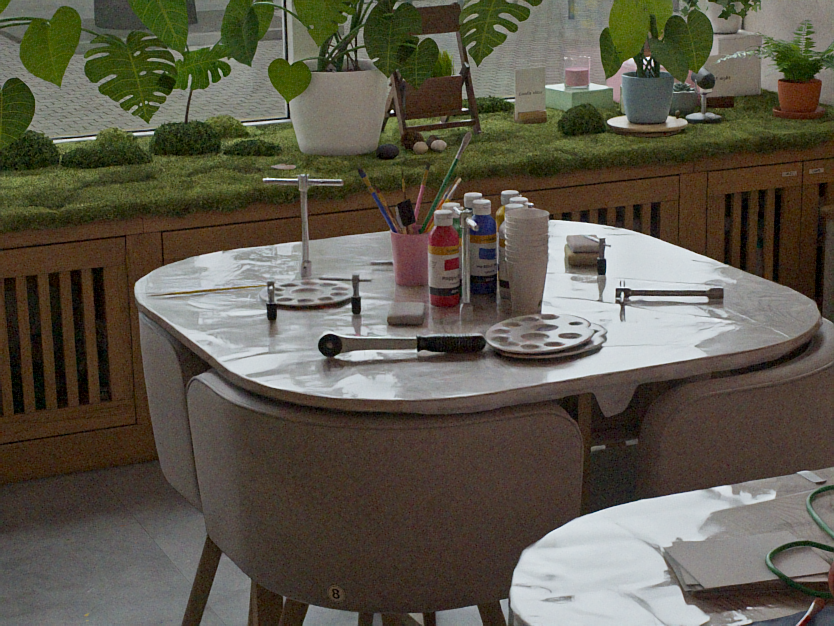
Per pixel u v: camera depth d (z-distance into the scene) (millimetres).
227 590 3963
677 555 2145
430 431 2773
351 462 2789
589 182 5076
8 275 4477
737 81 5950
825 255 5371
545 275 3215
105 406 4657
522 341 2982
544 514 2890
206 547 3655
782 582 2074
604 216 5317
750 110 5692
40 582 4018
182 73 5037
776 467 2987
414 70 5094
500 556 2881
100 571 4071
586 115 5327
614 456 3331
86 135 5431
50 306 5011
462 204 4933
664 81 5315
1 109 4754
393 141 5274
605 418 3582
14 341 4985
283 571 2915
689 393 2900
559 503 2896
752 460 2960
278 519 2880
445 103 5386
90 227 4533
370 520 2815
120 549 4189
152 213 4589
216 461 3002
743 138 5238
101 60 4943
